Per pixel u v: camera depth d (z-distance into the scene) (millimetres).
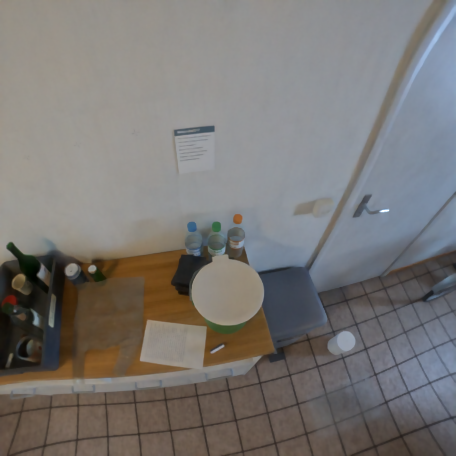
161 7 384
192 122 616
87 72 449
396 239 1452
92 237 875
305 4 417
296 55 511
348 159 819
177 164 712
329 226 1140
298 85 578
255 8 414
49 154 577
